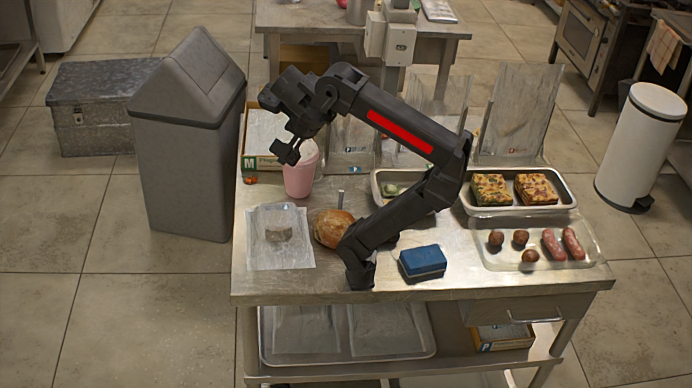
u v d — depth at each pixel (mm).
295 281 1247
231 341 2129
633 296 2431
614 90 3516
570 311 1380
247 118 1705
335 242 1309
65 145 2837
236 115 2309
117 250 2426
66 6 3507
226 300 2275
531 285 1287
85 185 2729
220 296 2288
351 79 975
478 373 1894
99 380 1942
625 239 2718
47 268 2309
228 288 2322
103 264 2358
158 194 2376
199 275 2361
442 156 963
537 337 1593
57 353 2004
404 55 1621
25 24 3430
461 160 935
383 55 1666
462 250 1356
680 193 3049
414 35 1583
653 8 3062
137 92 2075
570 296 1339
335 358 1501
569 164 3166
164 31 4064
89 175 2788
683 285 2498
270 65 2253
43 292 2211
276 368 1465
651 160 2691
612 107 3726
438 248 1313
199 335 2136
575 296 1342
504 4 4986
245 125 1650
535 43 4392
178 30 4087
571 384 2071
